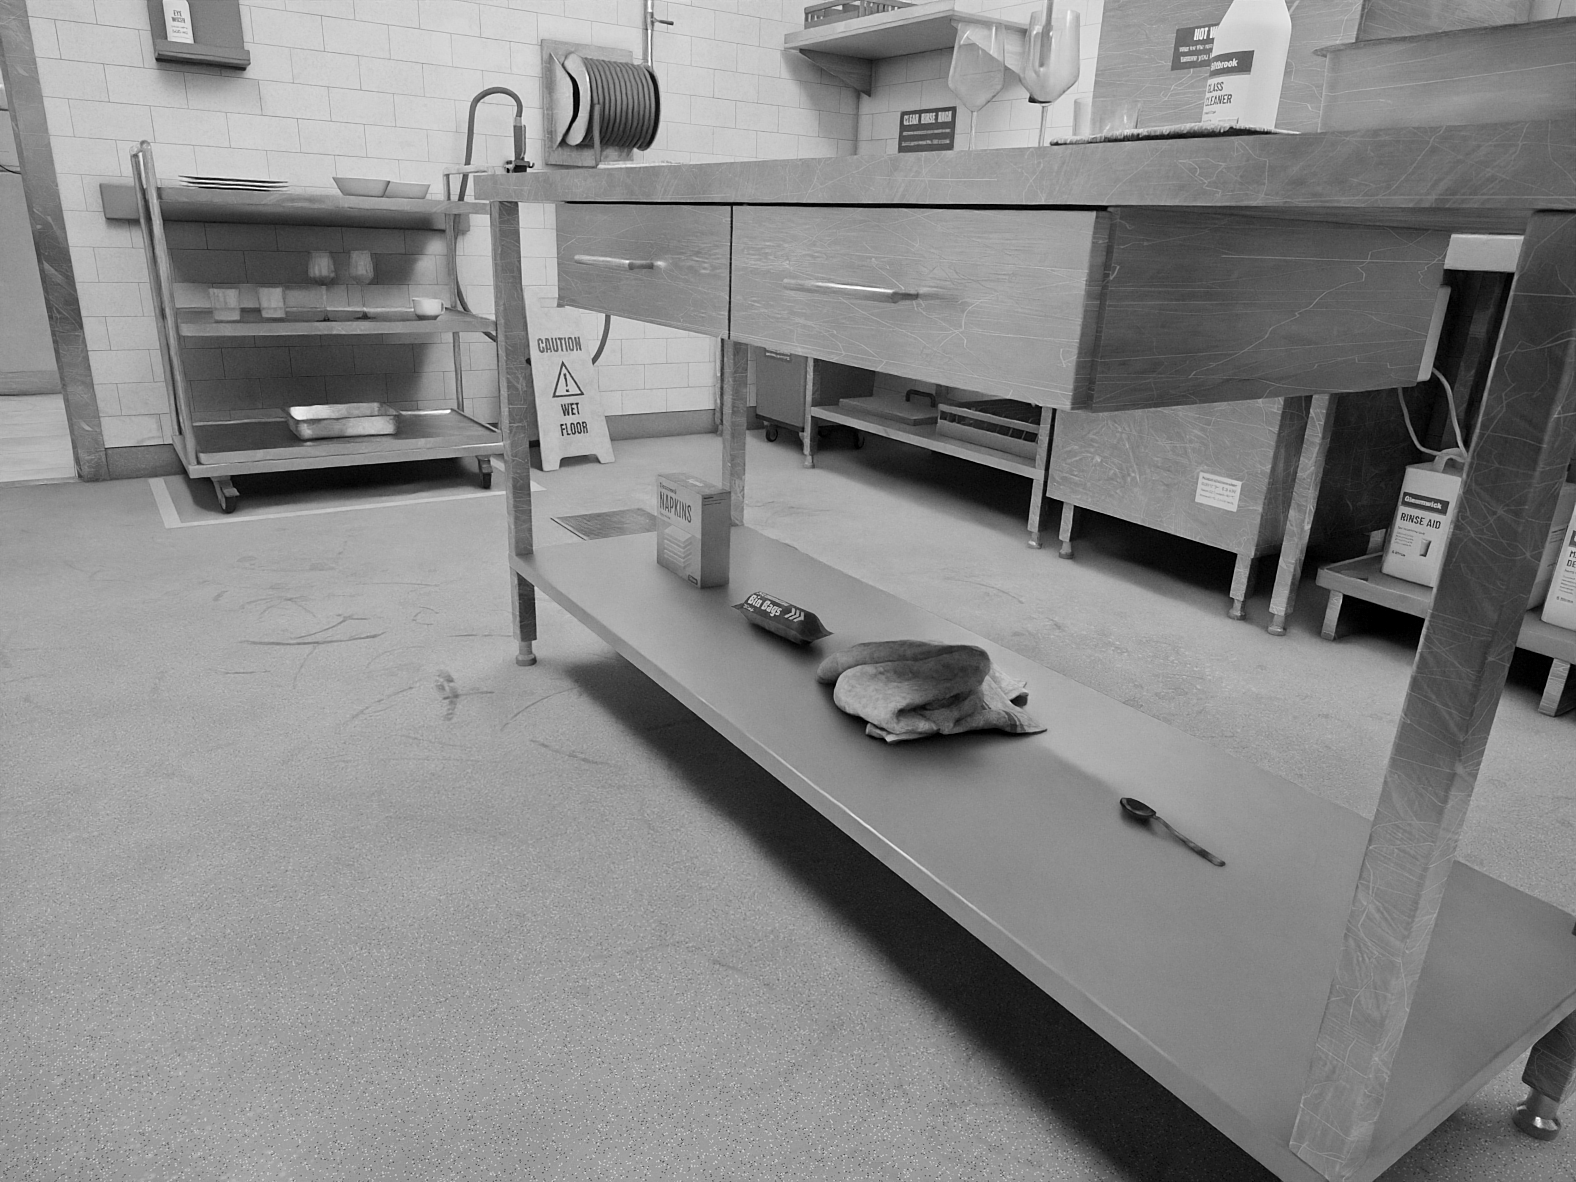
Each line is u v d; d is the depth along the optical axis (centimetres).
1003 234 82.7
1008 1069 111.2
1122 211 75.7
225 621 221.6
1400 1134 76.3
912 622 172.6
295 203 283.6
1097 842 111.6
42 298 457.9
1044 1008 120.3
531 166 359.4
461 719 183.1
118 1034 110.7
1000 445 313.9
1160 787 123.5
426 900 134.5
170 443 335.9
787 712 138.5
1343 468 248.3
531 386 383.1
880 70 424.0
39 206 299.2
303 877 138.0
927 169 87.0
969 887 102.9
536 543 284.1
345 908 132.2
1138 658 223.2
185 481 331.6
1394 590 223.1
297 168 332.3
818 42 391.4
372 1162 97.1
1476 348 252.4
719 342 425.8
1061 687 150.0
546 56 361.6
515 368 187.1
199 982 118.6
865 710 132.4
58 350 316.1
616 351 410.7
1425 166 55.7
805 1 411.2
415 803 156.4
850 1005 119.4
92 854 140.9
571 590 180.5
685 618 170.0
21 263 450.3
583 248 148.9
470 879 139.1
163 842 144.2
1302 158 61.1
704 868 143.7
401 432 334.2
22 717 177.1
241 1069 106.9
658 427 430.8
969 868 106.0
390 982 119.9
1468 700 60.0
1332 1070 70.8
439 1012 115.7
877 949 129.0
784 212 106.9
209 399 337.8
